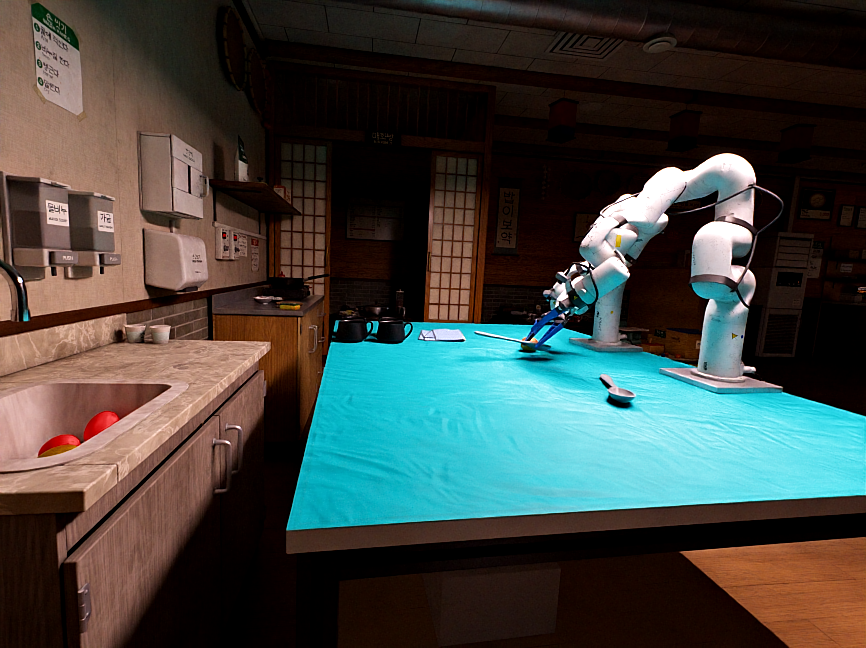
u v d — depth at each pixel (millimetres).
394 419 768
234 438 1185
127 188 1456
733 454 686
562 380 1110
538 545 518
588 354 1496
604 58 3003
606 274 1112
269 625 1274
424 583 1151
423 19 2654
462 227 3678
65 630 550
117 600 631
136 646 691
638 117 4102
